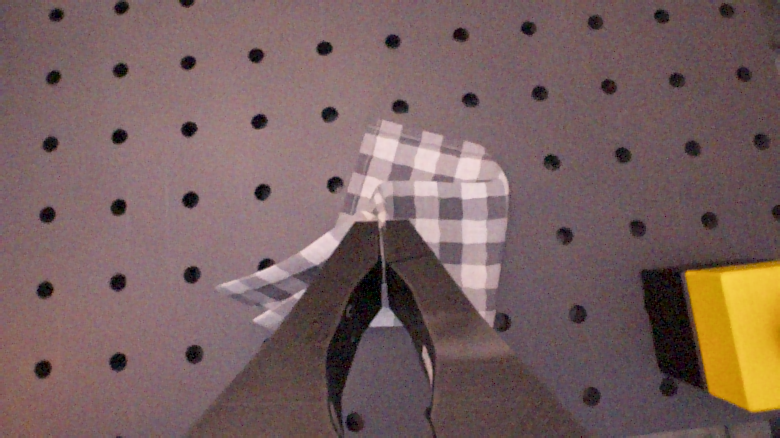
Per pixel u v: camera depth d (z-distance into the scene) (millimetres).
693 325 170
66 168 216
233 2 231
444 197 189
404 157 214
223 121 219
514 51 224
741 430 860
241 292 153
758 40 224
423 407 195
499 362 68
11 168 216
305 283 137
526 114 218
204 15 230
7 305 204
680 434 860
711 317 159
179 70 224
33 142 218
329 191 214
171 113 220
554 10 228
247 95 221
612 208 210
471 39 226
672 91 220
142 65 225
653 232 208
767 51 223
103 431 194
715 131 216
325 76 223
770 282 150
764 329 148
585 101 219
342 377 86
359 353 199
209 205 212
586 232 208
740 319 148
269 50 226
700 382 168
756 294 150
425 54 224
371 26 227
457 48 225
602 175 213
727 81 221
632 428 193
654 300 194
